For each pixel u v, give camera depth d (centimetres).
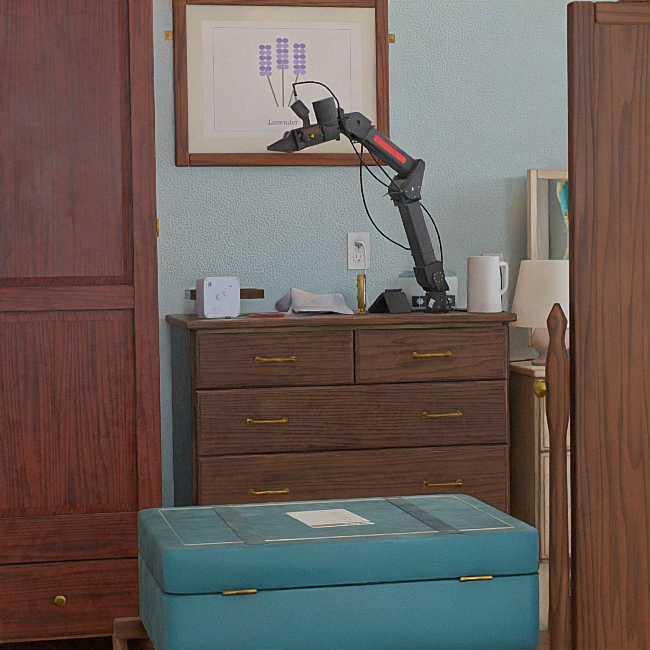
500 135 511.1
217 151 491.2
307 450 453.0
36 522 423.7
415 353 457.6
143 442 428.7
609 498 270.1
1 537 422.0
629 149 268.3
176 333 475.6
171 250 490.8
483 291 464.0
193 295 471.3
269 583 239.8
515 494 486.1
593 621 270.2
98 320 425.0
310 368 451.7
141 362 427.7
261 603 239.7
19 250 420.0
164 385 492.0
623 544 271.0
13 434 421.6
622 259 268.9
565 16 513.9
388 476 457.7
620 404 269.9
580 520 269.0
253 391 448.8
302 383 451.6
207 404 446.0
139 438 428.4
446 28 505.9
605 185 267.7
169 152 489.4
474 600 246.6
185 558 237.1
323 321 450.3
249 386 448.7
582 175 266.6
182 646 237.6
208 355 445.5
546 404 268.3
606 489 270.0
